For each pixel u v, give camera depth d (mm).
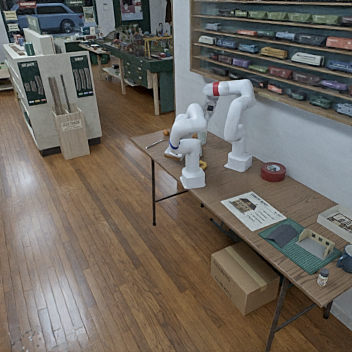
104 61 8823
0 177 3495
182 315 1969
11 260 2405
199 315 1967
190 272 2267
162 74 4820
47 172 3571
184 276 2237
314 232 1419
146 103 5681
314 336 1834
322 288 1213
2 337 1867
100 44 6275
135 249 2480
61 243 2556
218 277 2133
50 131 3816
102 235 2630
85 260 2389
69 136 3726
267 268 2018
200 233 2627
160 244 2523
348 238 1425
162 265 2330
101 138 4368
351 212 1561
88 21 9149
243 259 2088
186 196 3102
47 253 2462
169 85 4982
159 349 1786
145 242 2547
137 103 5692
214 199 1740
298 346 1785
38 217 2859
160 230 2670
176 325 1912
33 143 4269
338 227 1455
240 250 2160
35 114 3644
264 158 2113
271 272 1989
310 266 1306
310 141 1747
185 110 2848
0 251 2491
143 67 4831
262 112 2008
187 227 2697
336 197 1702
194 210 2903
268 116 1972
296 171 1899
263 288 1917
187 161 1806
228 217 1601
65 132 3681
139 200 3059
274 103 1898
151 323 1926
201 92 2543
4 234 2666
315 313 1963
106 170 3584
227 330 1877
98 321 1945
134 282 2200
